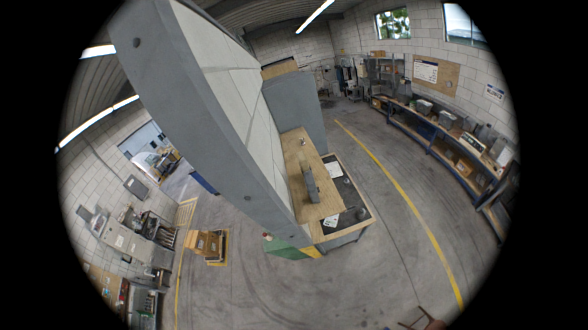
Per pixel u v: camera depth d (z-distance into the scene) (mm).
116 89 1022
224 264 1626
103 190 1045
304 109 1128
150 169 4502
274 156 631
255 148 380
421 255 886
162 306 908
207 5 867
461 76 748
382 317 582
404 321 413
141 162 4086
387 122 2806
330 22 3415
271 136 753
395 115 2536
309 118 1193
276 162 628
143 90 119
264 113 783
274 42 3989
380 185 1844
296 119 1183
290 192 727
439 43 802
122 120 1711
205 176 258
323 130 1298
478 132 645
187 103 158
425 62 1335
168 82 128
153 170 4392
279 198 423
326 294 1039
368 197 1790
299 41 4058
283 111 1115
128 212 1519
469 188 866
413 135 2266
